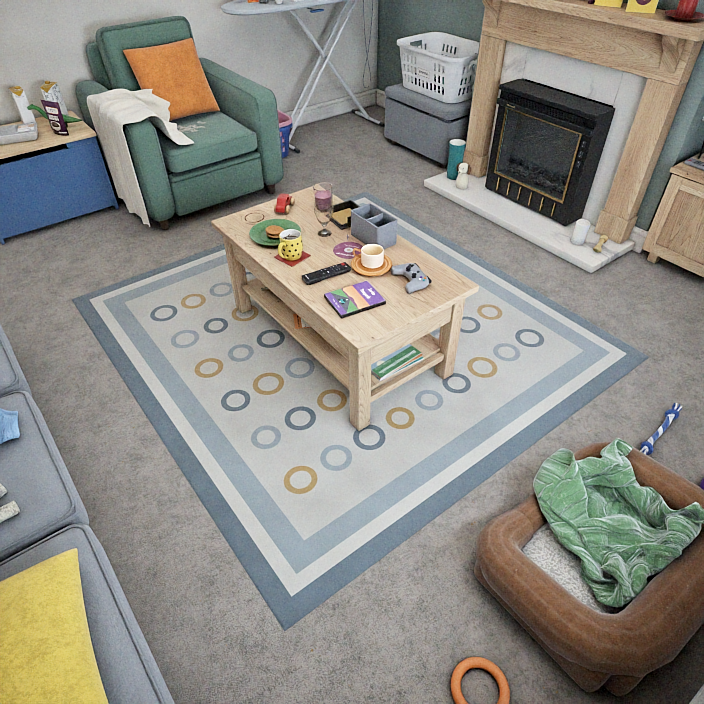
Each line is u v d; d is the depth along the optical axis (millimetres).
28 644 960
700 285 2678
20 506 1310
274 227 2165
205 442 1992
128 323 2493
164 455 1961
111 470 1916
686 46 2264
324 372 2250
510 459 1930
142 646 1103
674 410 2034
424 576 1628
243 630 1521
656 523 1605
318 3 3378
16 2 2839
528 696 1397
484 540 1566
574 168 2808
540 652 1473
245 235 2179
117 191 3224
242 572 1643
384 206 3273
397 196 3381
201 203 3108
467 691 1407
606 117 2643
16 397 1584
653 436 1973
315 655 1473
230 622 1537
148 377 2238
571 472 1669
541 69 2875
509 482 1865
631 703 1384
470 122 3332
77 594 1077
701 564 1444
